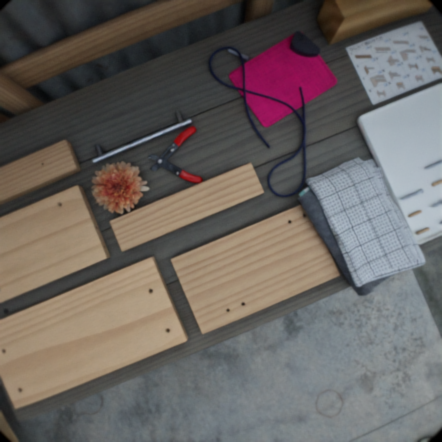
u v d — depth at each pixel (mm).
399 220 487
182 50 531
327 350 1284
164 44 607
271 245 494
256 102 522
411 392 1274
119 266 509
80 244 493
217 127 523
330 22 500
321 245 494
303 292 507
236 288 490
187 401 1271
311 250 493
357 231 477
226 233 513
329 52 531
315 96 523
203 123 523
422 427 1264
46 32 464
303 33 530
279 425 1266
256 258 493
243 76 519
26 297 506
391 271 477
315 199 480
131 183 494
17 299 506
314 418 1267
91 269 509
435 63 530
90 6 456
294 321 1291
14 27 428
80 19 467
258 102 522
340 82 528
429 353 1283
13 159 519
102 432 1263
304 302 506
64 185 517
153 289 489
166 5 485
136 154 520
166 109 525
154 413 1268
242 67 523
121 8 485
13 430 1260
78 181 517
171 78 528
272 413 1269
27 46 480
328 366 1280
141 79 528
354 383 1276
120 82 527
